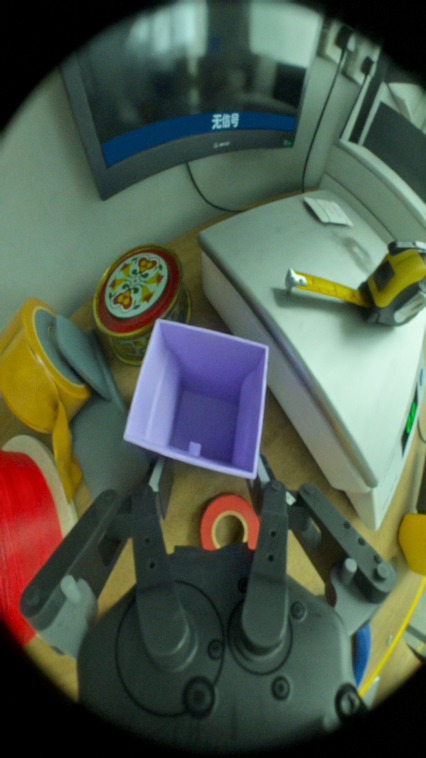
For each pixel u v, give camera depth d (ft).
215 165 0.837
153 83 0.300
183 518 0.558
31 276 0.510
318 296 0.462
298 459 0.649
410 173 0.720
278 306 0.435
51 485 0.485
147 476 0.310
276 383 0.597
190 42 0.240
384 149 0.786
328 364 0.399
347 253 0.557
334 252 0.544
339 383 0.387
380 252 0.616
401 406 0.384
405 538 0.492
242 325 0.610
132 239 0.840
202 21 0.194
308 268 0.495
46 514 0.401
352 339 0.430
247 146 0.697
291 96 0.547
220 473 0.617
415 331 0.488
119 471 0.514
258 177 1.083
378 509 0.449
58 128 0.266
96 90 0.219
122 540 0.223
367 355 0.421
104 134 0.331
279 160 1.053
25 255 0.438
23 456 0.459
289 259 0.497
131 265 0.645
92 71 0.173
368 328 0.451
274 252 0.500
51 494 0.468
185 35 0.216
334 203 0.661
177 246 0.940
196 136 0.535
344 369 0.399
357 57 0.401
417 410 0.597
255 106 0.537
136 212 0.750
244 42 0.289
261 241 0.512
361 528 0.567
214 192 0.979
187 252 0.928
